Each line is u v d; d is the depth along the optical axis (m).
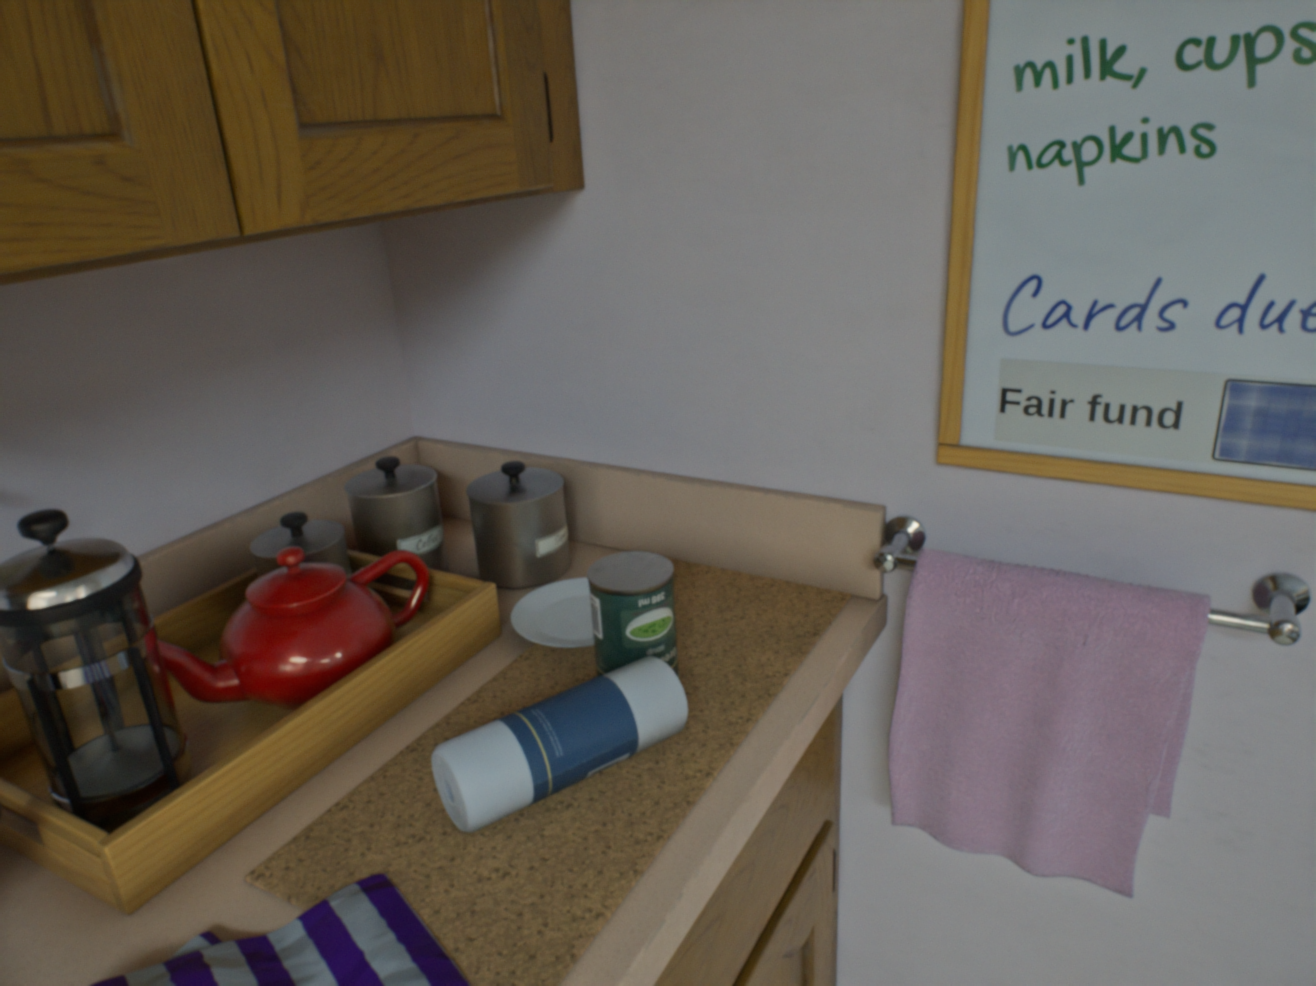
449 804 0.684
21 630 0.626
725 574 1.038
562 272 1.044
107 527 0.904
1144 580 0.852
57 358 0.843
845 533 0.961
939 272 0.846
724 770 0.736
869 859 1.122
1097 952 1.013
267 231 0.644
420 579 0.925
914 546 0.942
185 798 0.655
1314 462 0.740
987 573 0.844
